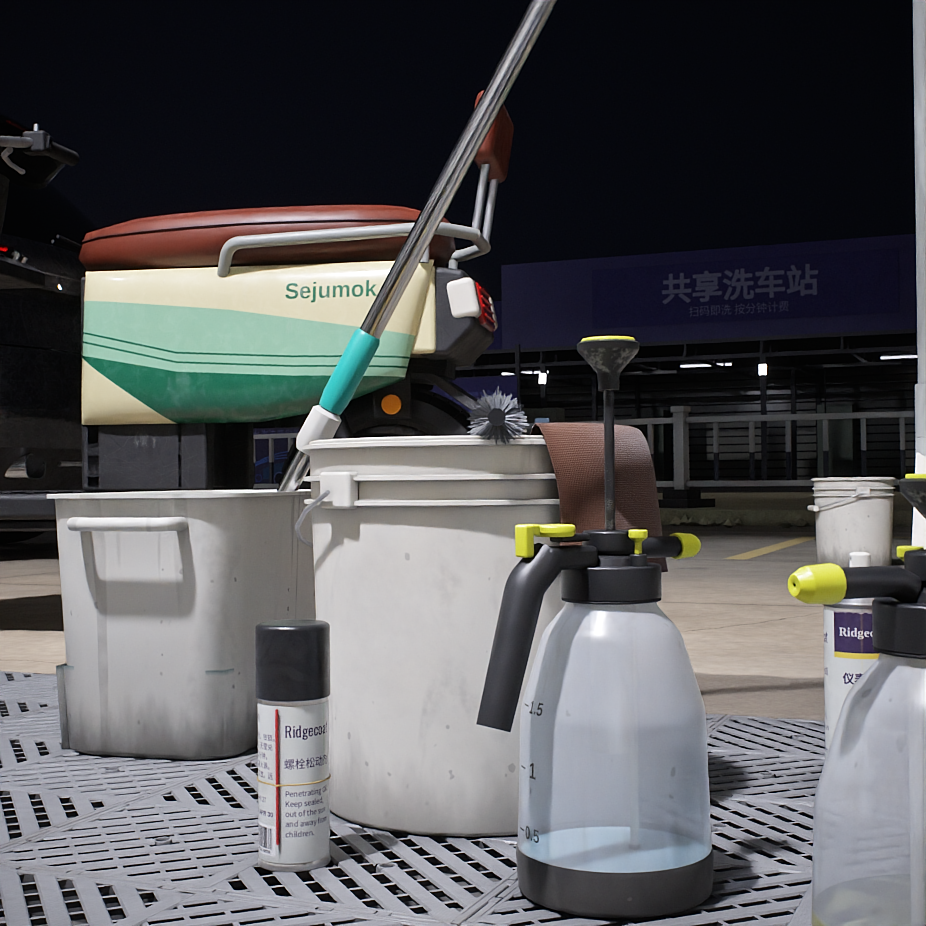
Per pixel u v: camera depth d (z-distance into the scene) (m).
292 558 1.490
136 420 2.396
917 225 1.772
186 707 1.353
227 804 1.174
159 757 1.365
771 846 1.025
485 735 1.053
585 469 1.056
